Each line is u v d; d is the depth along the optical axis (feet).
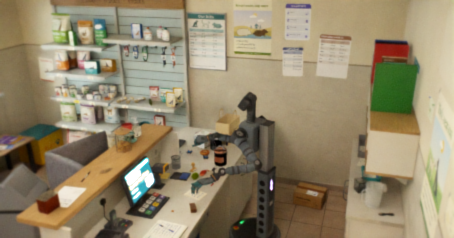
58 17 15.227
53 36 15.412
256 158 9.766
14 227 10.598
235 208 12.434
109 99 15.669
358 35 12.954
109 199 9.335
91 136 13.930
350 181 9.843
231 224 12.180
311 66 13.741
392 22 12.529
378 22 12.647
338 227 13.045
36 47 16.872
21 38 16.854
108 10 15.211
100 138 14.089
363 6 12.617
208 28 14.328
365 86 13.437
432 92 6.850
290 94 14.302
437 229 5.414
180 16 14.444
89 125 16.267
